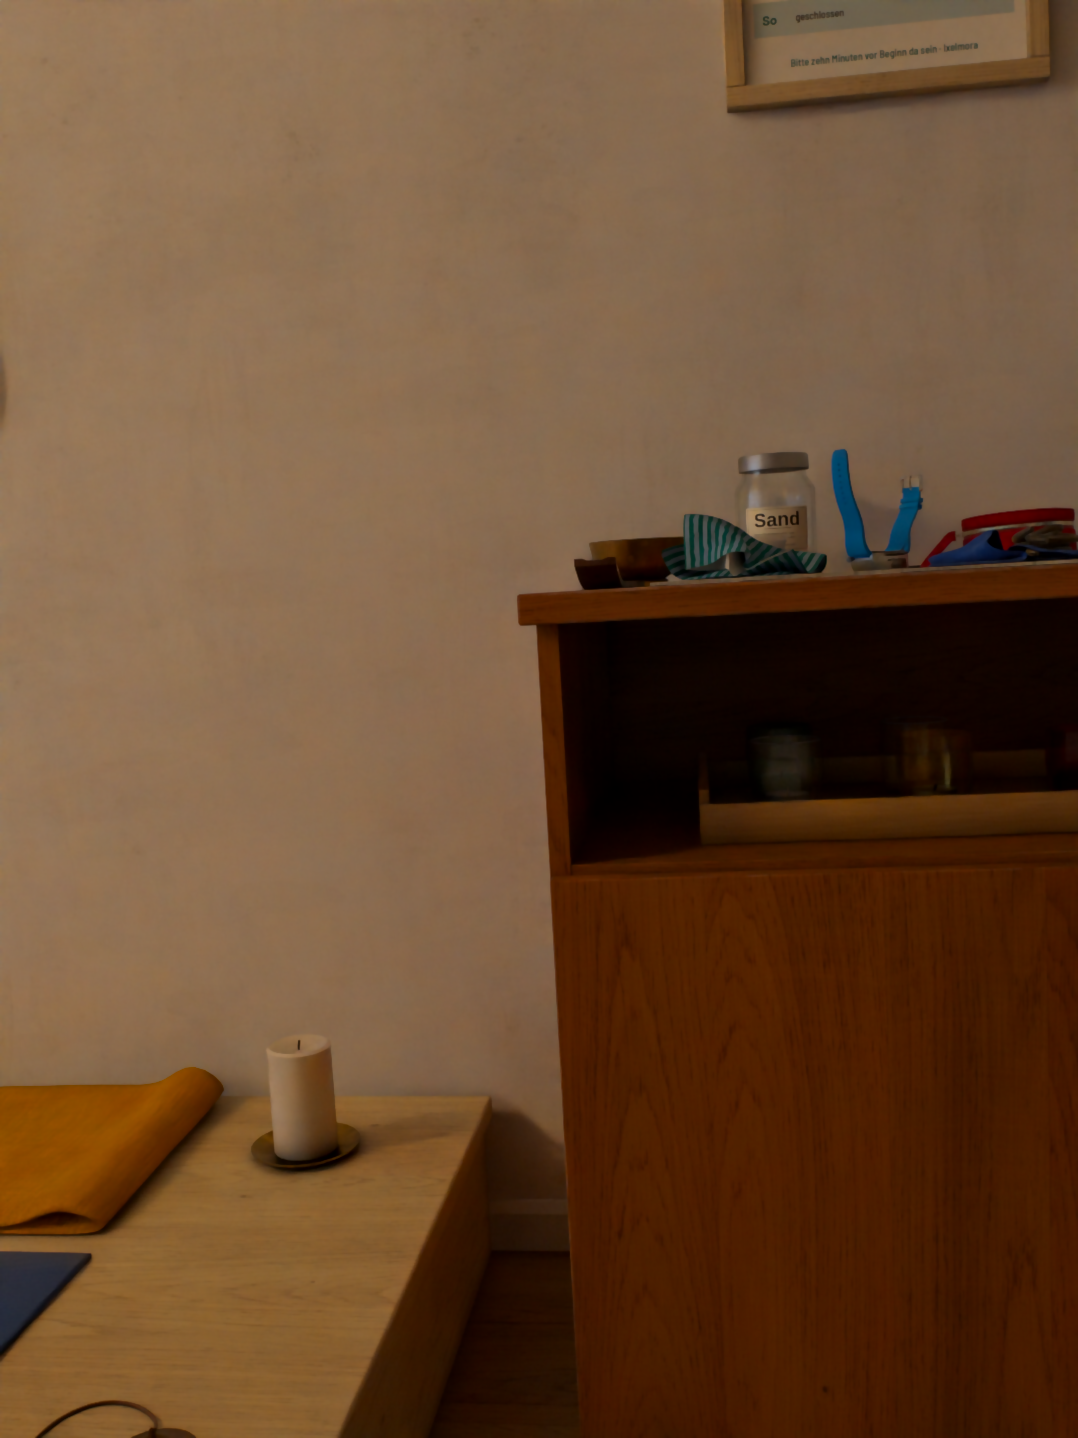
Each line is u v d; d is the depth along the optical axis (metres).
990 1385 1.084
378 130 1.551
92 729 1.673
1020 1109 1.058
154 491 1.631
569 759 1.125
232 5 1.558
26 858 1.703
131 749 1.669
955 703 1.506
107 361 1.622
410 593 1.602
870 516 1.523
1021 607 1.486
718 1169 1.096
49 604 1.664
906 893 1.052
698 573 1.190
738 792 1.383
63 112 1.597
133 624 1.652
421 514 1.591
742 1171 1.093
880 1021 1.065
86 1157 1.461
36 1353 1.109
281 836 1.655
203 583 1.635
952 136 1.469
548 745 1.097
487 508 1.580
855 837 1.140
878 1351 1.094
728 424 1.533
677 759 1.554
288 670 1.632
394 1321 1.141
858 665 1.516
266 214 1.578
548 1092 1.644
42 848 1.699
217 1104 1.652
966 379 1.494
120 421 1.627
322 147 1.561
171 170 1.587
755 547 1.189
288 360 1.592
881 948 1.059
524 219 1.539
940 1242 1.078
